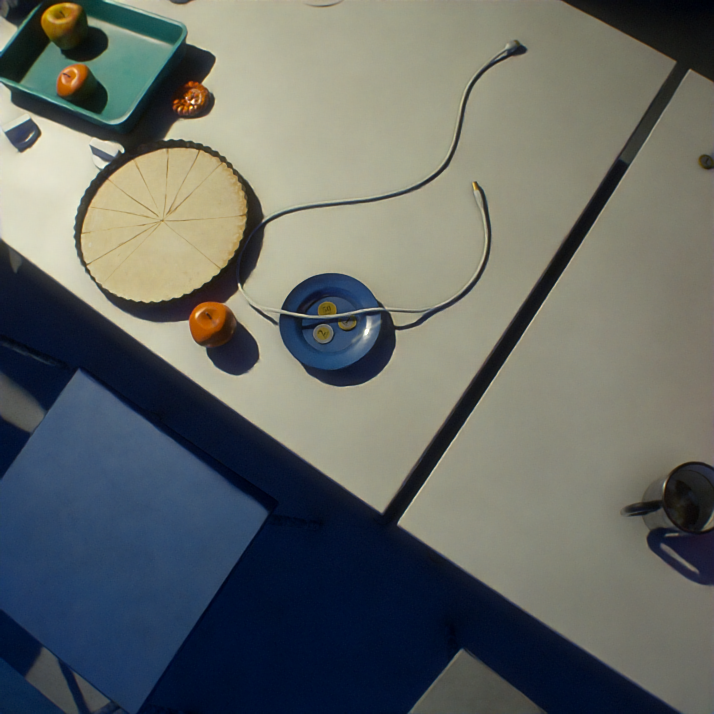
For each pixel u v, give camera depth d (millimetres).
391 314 1043
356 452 991
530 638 1597
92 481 1284
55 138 1163
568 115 1120
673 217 1062
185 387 1806
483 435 988
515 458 976
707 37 2024
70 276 1089
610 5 2070
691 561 923
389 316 1042
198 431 1773
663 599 912
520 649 1591
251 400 1019
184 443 1295
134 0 1238
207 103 1154
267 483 1729
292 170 1117
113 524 1260
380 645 1612
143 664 1190
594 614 913
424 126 1127
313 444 997
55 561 1246
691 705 871
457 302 1043
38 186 1138
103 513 1267
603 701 1546
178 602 1217
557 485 963
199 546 1242
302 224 1090
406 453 987
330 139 1129
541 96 1132
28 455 1304
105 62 1196
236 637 1632
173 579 1229
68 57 1206
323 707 1579
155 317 1062
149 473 1283
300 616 1639
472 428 991
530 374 1007
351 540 1681
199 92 1159
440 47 1169
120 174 1119
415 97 1143
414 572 1653
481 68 1147
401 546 1671
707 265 1038
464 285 1049
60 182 1138
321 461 990
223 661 1618
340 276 1043
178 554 1240
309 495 1716
